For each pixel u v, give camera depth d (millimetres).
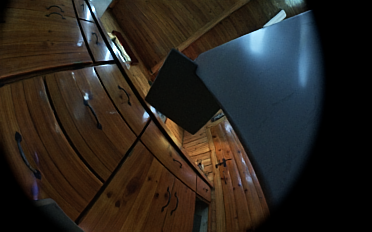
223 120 1510
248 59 62
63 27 292
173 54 350
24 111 79
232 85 74
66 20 319
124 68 598
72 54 308
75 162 146
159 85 405
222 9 1476
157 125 616
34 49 142
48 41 204
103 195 137
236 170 588
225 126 1346
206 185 569
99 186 151
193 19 1815
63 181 86
